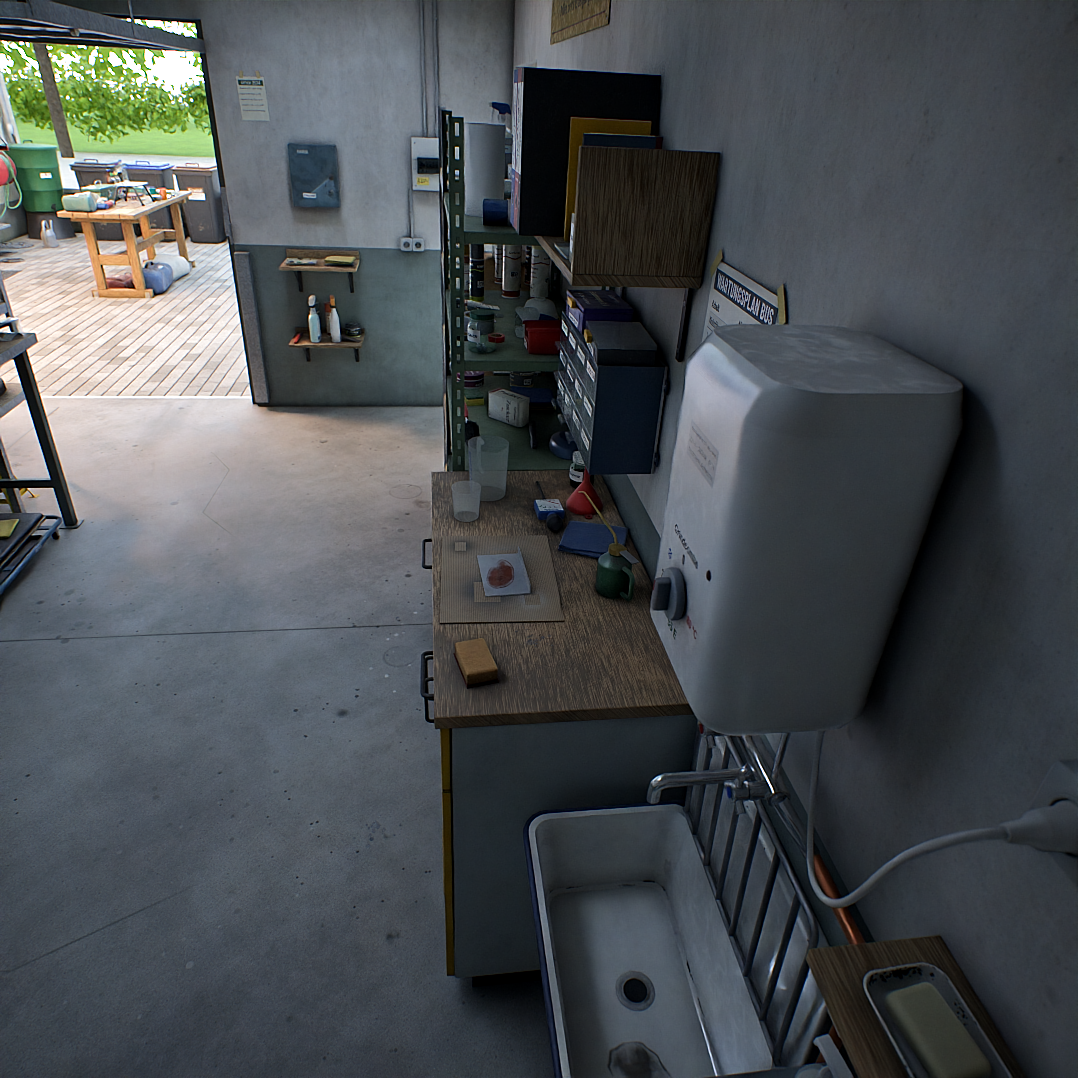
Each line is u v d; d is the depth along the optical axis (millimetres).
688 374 827
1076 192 577
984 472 681
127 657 2786
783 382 667
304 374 4966
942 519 739
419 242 4620
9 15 2222
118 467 4146
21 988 1760
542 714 1352
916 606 782
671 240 1321
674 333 1540
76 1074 1614
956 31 702
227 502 3857
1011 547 651
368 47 4114
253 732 2492
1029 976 643
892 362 739
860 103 860
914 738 791
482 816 1480
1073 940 597
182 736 2462
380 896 2005
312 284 4691
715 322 1304
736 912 1162
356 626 3013
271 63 4095
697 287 1369
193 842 2120
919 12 754
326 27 4046
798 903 944
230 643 2884
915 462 677
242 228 4483
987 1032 677
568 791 1475
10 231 9665
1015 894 656
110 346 6016
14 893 1963
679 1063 1209
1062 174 589
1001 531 662
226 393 5220
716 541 757
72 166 9404
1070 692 594
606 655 1495
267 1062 1651
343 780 2336
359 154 4366
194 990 1775
